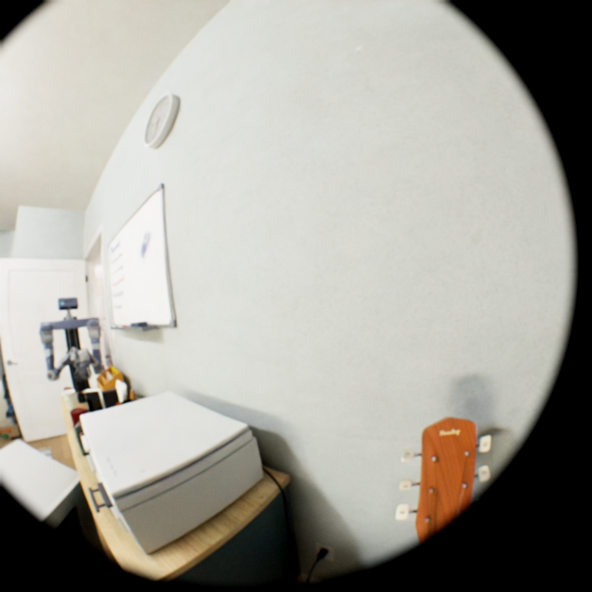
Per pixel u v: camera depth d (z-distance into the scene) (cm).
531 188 16.6
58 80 80.8
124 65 91.1
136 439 39.5
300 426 44.5
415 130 29.8
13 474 27.7
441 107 25.6
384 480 29.2
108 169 170.2
